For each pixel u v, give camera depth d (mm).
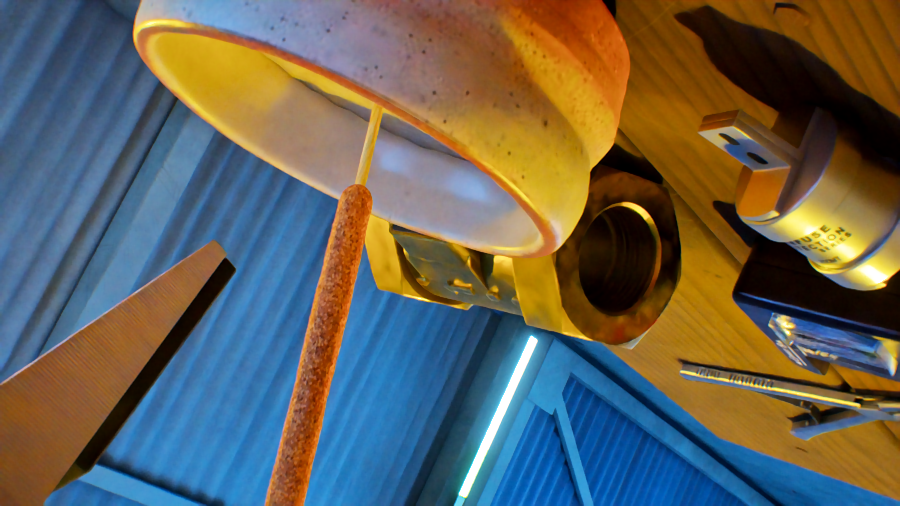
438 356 4247
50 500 3229
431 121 216
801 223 246
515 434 4326
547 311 332
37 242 3035
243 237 3524
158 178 3151
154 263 3319
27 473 91
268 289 3620
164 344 109
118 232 3131
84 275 3133
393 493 4216
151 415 3411
